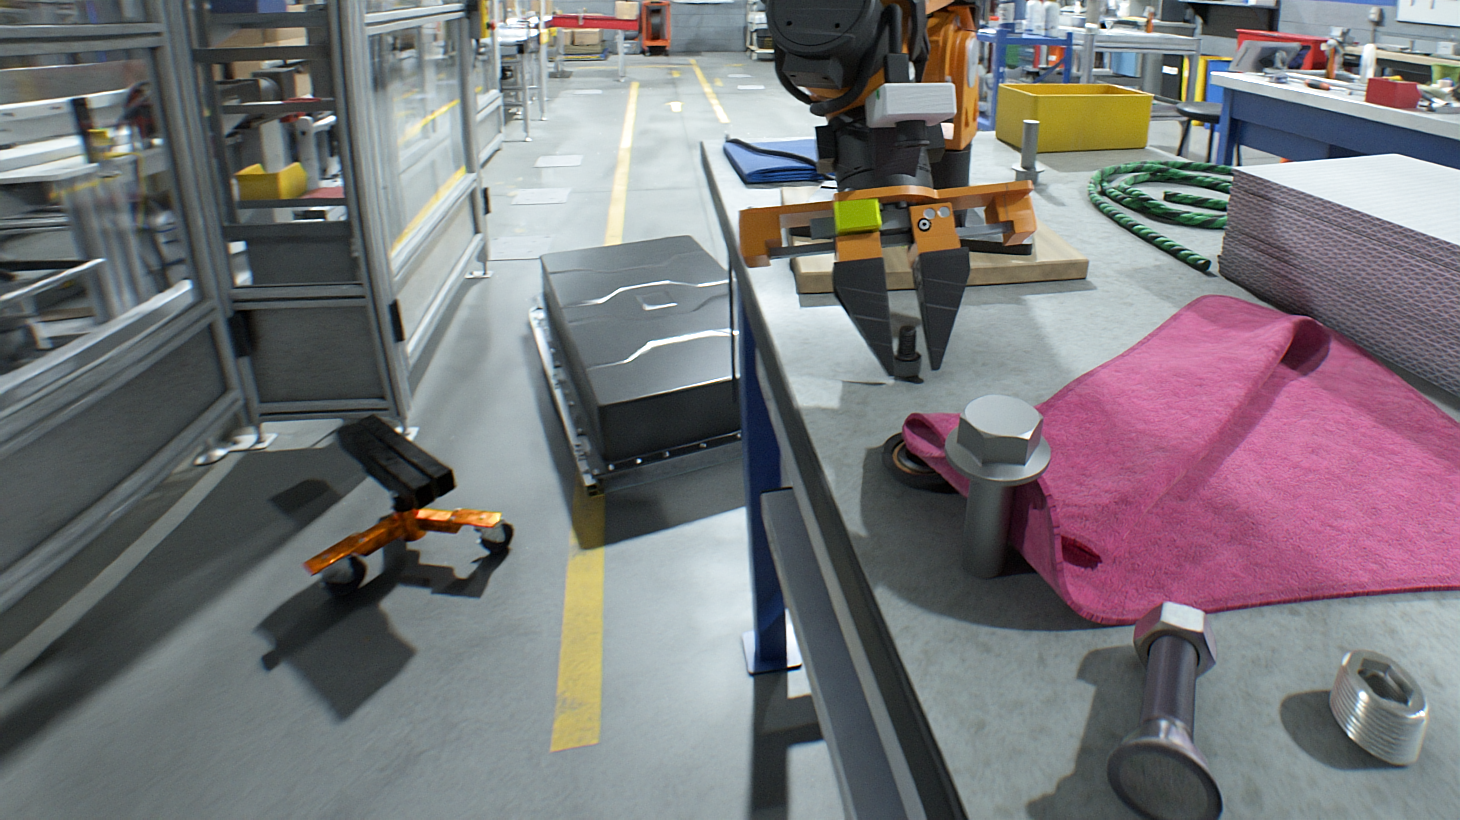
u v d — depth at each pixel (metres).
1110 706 0.176
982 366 0.380
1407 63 3.974
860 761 0.351
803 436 0.316
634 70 8.869
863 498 0.272
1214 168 0.825
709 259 2.244
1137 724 0.169
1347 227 0.403
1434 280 0.344
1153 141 5.483
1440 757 0.160
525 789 0.803
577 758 0.848
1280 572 0.219
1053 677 0.187
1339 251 0.408
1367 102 1.896
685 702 0.953
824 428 0.319
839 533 0.254
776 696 0.978
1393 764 0.157
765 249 0.366
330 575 1.032
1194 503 0.261
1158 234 0.571
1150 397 0.330
